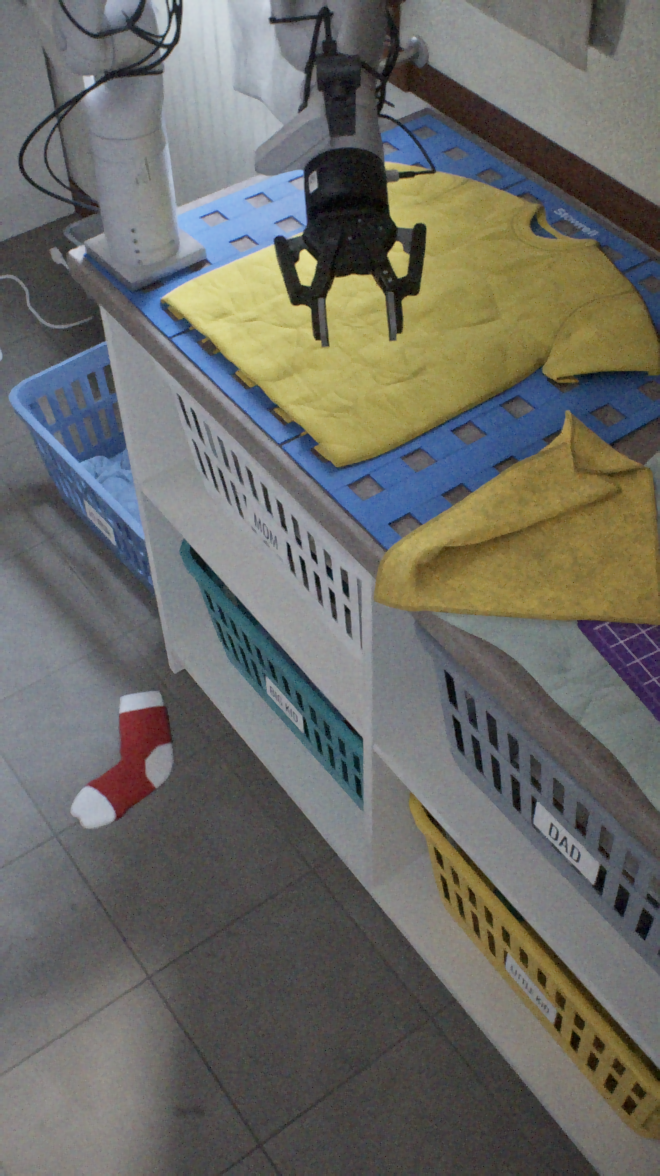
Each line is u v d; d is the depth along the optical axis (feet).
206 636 7.503
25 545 8.412
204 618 7.528
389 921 6.624
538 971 6.107
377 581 4.278
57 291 10.223
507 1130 5.930
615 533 4.328
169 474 6.532
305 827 6.995
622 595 4.139
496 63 5.735
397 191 5.660
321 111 3.588
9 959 6.524
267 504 6.048
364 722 5.396
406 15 6.104
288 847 6.916
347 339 4.998
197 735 7.404
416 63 6.170
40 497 8.702
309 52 3.961
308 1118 5.982
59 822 7.043
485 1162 5.840
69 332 9.876
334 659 5.734
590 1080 5.731
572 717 3.853
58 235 10.734
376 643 4.958
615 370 4.834
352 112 3.539
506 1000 6.031
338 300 5.150
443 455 4.597
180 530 6.313
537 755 4.406
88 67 4.625
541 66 5.507
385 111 6.606
